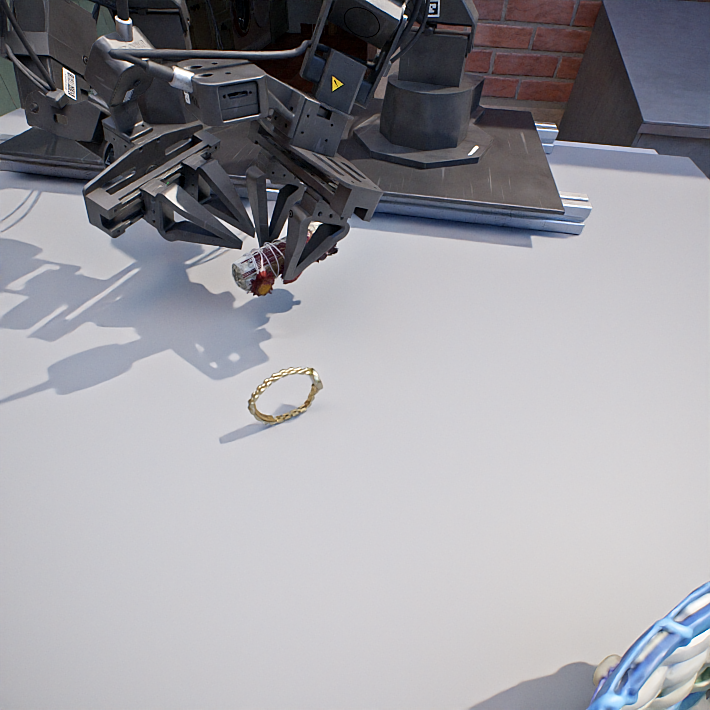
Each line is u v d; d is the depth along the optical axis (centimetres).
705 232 60.4
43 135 65.1
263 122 35.4
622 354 43.2
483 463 34.2
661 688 19.8
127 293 47.4
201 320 44.7
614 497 32.6
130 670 24.4
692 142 103.7
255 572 28.2
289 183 39.9
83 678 24.1
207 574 28.0
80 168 64.5
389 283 50.1
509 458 34.6
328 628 26.2
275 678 24.4
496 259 54.2
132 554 28.7
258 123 38.1
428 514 31.2
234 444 34.7
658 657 16.3
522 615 27.0
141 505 31.0
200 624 26.1
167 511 30.8
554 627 26.6
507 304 48.1
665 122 99.0
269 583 27.8
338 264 52.4
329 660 25.1
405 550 29.5
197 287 48.5
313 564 28.6
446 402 38.3
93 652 25.0
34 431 35.0
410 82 61.6
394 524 30.7
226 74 27.2
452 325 45.4
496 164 62.9
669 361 42.7
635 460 34.9
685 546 30.2
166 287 48.3
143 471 32.9
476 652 25.5
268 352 41.9
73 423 35.6
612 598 27.8
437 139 62.6
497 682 24.6
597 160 76.8
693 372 41.8
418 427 36.4
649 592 28.1
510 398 38.9
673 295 50.2
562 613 27.1
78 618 26.1
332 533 30.1
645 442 36.1
